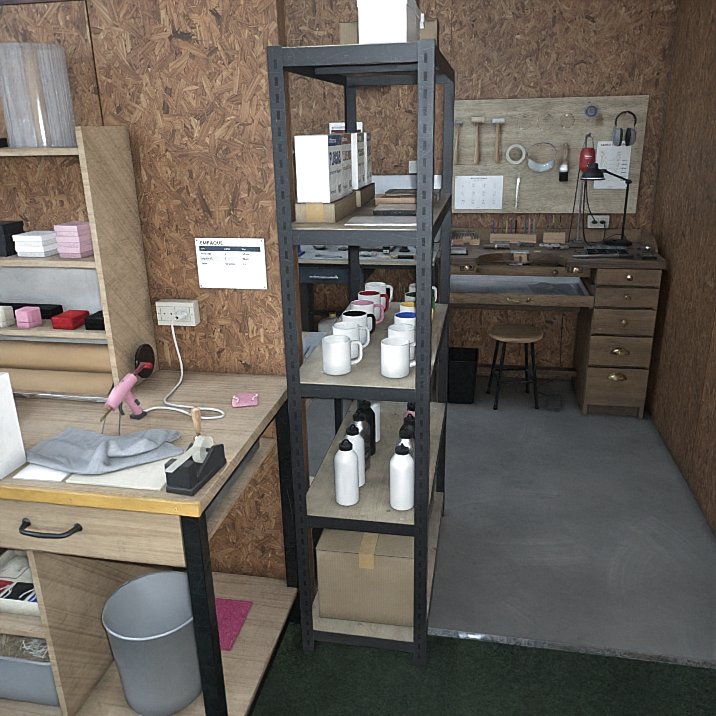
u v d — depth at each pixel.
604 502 2.934
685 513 2.840
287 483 2.064
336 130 4.098
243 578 2.242
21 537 1.484
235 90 1.756
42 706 1.758
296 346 1.779
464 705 1.923
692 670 2.026
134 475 1.428
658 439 3.502
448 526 2.783
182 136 1.824
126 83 1.805
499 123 3.872
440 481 2.843
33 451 1.546
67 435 1.627
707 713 1.879
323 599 2.113
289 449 2.025
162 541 1.412
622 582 2.424
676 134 3.483
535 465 3.263
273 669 2.059
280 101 1.578
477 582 2.440
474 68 3.841
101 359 1.906
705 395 2.866
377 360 1.973
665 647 2.121
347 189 1.932
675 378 3.316
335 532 2.138
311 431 3.679
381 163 4.115
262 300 1.938
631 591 2.376
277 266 1.895
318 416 3.868
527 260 3.708
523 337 3.761
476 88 3.874
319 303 4.494
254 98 1.754
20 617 1.669
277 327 1.957
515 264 3.987
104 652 1.853
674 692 1.948
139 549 1.431
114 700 1.772
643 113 3.736
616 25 3.638
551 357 4.313
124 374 1.873
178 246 1.932
